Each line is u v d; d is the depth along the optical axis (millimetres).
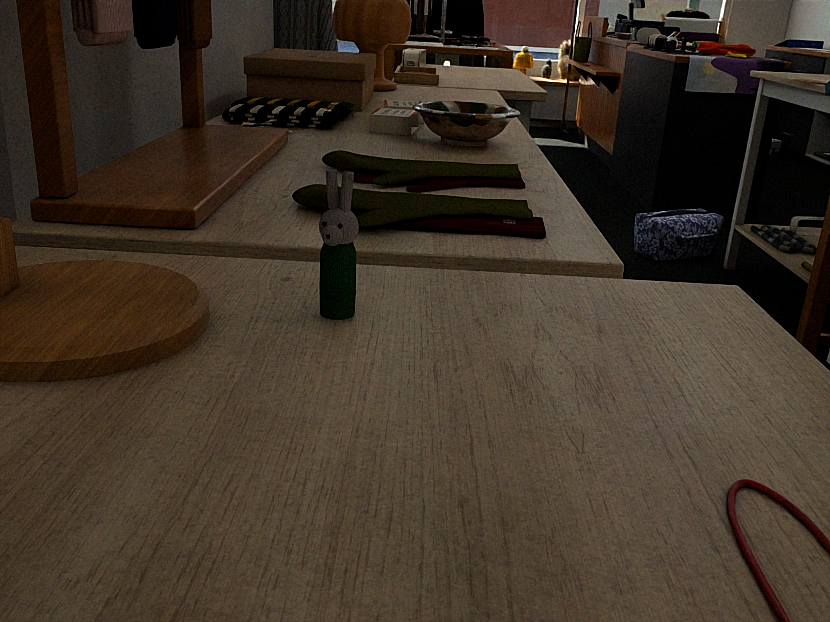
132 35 1171
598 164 6272
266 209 818
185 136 1081
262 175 970
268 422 411
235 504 344
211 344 498
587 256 720
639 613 294
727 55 4565
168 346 477
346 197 523
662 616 293
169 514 335
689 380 485
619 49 5976
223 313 547
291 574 304
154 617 280
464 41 3598
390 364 484
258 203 839
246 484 358
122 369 457
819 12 7541
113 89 1111
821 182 6047
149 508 338
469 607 292
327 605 290
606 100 6320
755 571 316
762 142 4654
